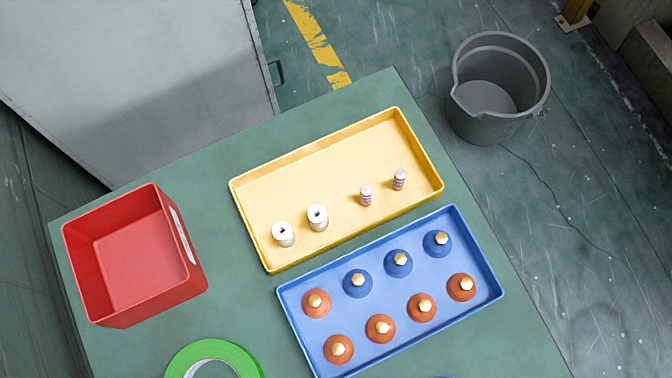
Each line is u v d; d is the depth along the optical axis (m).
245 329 0.654
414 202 0.667
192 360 0.608
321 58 1.769
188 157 0.734
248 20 0.840
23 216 0.702
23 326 0.574
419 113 0.747
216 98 0.996
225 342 0.614
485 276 0.663
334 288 0.666
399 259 0.641
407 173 0.714
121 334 0.655
